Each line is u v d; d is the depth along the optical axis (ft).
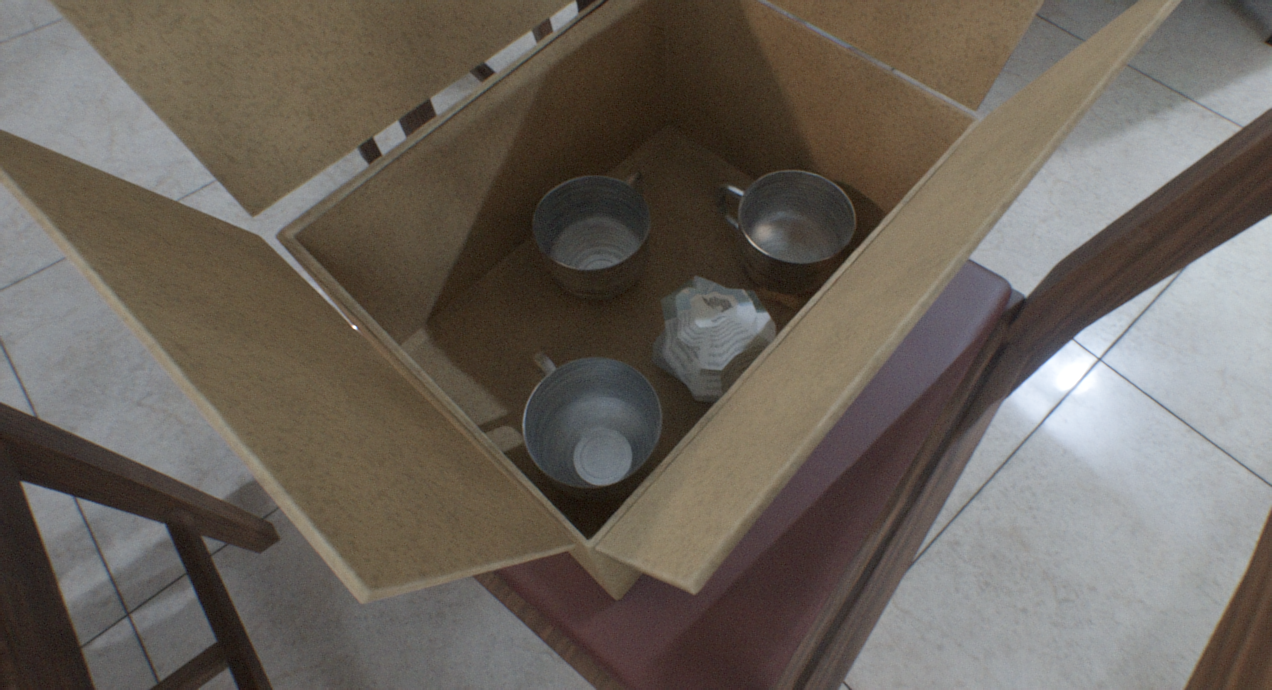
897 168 1.325
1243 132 1.061
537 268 1.548
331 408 0.664
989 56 1.097
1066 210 3.619
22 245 3.534
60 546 2.796
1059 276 1.403
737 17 1.350
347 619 2.652
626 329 1.470
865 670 2.557
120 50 0.854
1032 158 0.633
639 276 1.432
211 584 2.111
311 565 2.751
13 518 1.523
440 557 0.558
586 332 1.466
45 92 4.079
